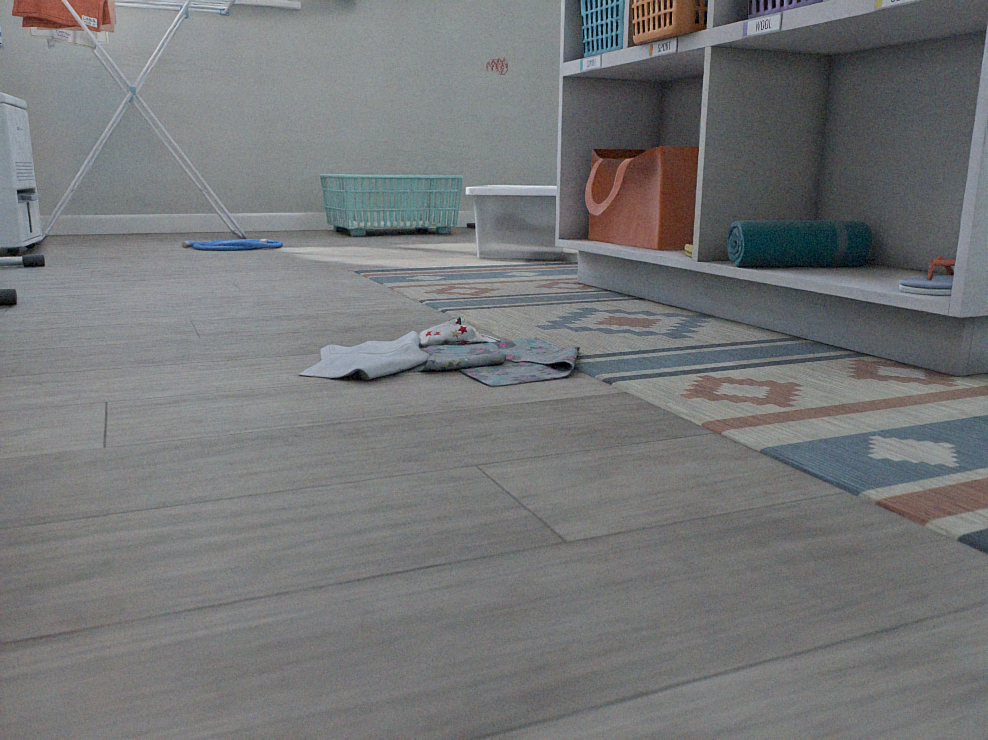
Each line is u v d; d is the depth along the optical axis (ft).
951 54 4.701
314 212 13.438
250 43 12.540
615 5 6.147
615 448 2.936
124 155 12.210
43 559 2.068
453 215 12.938
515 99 14.338
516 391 3.685
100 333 4.897
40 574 1.992
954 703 1.535
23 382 3.767
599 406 3.460
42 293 6.431
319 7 12.806
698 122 6.782
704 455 2.871
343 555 2.103
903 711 1.511
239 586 1.943
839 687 1.580
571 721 1.475
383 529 2.258
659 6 5.853
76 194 12.079
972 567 2.068
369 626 1.777
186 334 4.889
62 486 2.542
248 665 1.634
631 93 7.084
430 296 6.344
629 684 1.583
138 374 3.931
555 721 1.475
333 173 13.422
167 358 4.267
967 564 2.084
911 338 4.172
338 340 4.754
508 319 5.387
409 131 13.750
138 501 2.433
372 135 13.532
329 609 1.844
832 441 2.983
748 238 4.998
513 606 1.864
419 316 5.559
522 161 14.631
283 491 2.518
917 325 4.133
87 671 1.610
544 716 1.488
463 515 2.354
